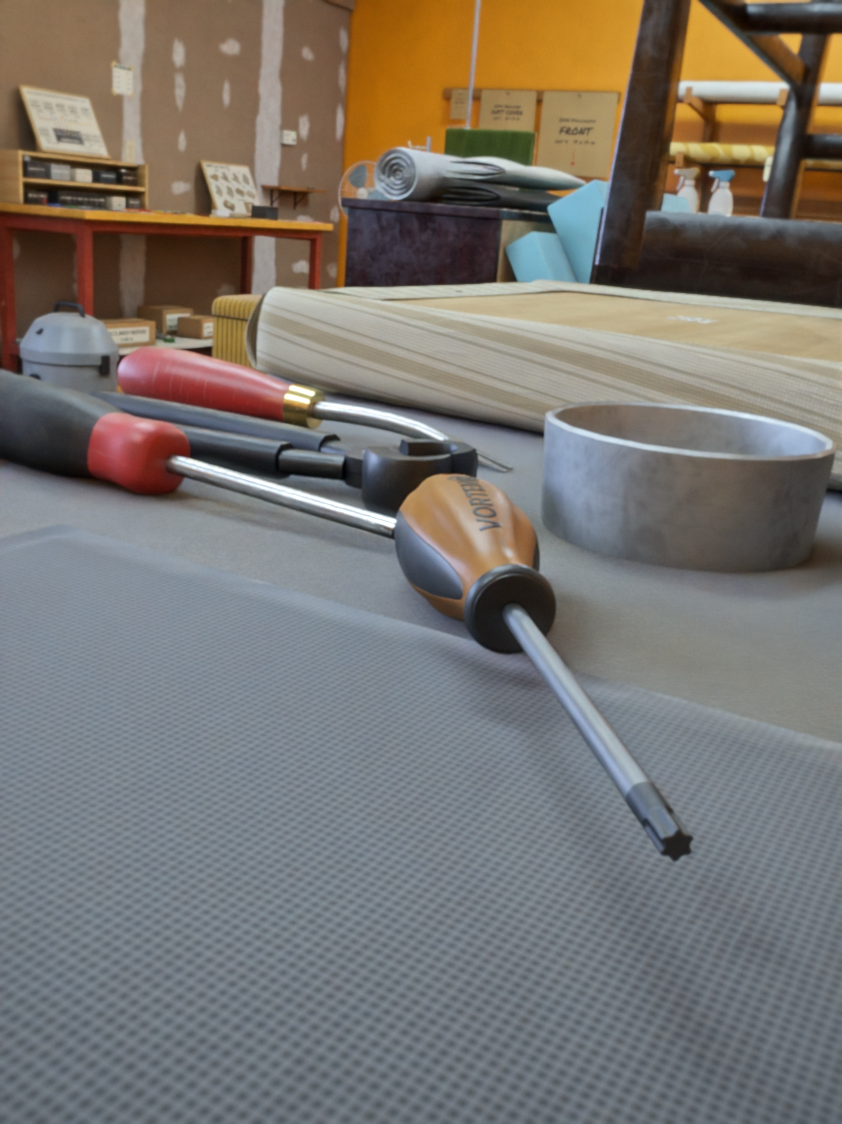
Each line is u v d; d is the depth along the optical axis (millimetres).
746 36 1104
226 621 261
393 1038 134
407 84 7346
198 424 443
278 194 7164
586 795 194
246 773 193
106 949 145
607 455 333
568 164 6900
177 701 218
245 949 147
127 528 330
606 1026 138
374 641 256
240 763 196
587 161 6839
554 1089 128
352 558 318
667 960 152
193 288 6638
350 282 2568
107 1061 126
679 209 2929
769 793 200
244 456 391
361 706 222
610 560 336
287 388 475
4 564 288
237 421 432
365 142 7590
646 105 957
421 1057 131
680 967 151
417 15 7203
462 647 257
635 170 967
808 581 331
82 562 295
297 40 7006
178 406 452
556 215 2477
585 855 176
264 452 386
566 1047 134
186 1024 133
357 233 2529
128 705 215
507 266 2442
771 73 6276
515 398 508
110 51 5705
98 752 196
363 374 554
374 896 161
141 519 340
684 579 323
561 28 6780
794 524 338
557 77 6860
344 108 7601
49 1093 121
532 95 6909
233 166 6649
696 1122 125
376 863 169
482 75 7086
